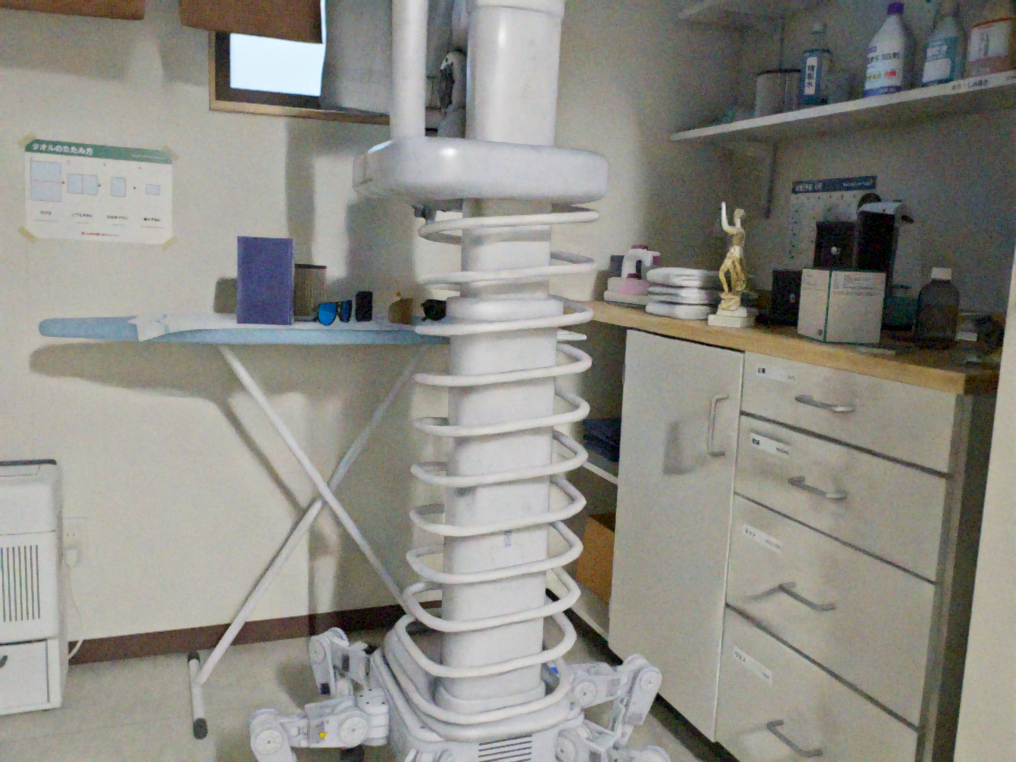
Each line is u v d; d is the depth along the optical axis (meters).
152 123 2.022
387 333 1.856
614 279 2.322
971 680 1.104
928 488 1.249
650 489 1.949
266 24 1.805
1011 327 1.046
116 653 2.159
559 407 2.465
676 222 2.547
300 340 1.792
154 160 2.033
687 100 2.503
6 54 1.901
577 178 1.270
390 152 1.225
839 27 2.180
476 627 1.343
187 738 1.840
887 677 1.324
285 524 2.266
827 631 1.442
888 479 1.317
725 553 1.695
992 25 1.592
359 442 2.073
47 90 1.938
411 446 2.358
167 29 2.005
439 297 2.326
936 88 1.627
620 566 2.080
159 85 2.016
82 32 1.946
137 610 2.166
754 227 2.498
